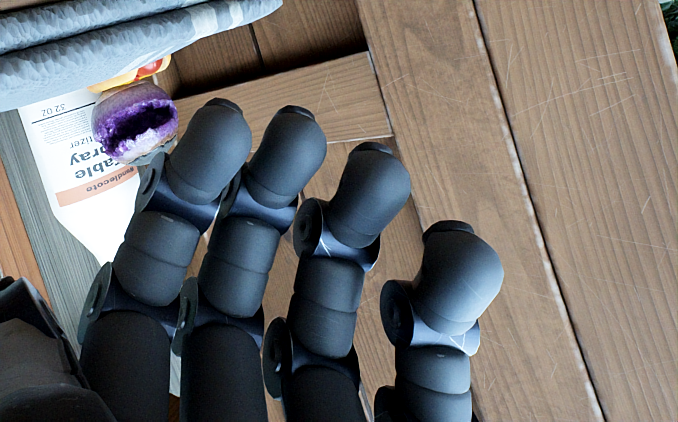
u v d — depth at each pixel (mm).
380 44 394
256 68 547
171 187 85
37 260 576
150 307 82
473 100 355
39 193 595
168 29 159
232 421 72
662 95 286
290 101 478
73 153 416
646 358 327
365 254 90
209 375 78
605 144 309
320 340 86
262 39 531
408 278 480
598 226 324
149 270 82
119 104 362
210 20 167
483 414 417
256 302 92
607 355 341
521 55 327
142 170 724
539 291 359
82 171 418
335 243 89
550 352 366
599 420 357
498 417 408
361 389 566
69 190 415
